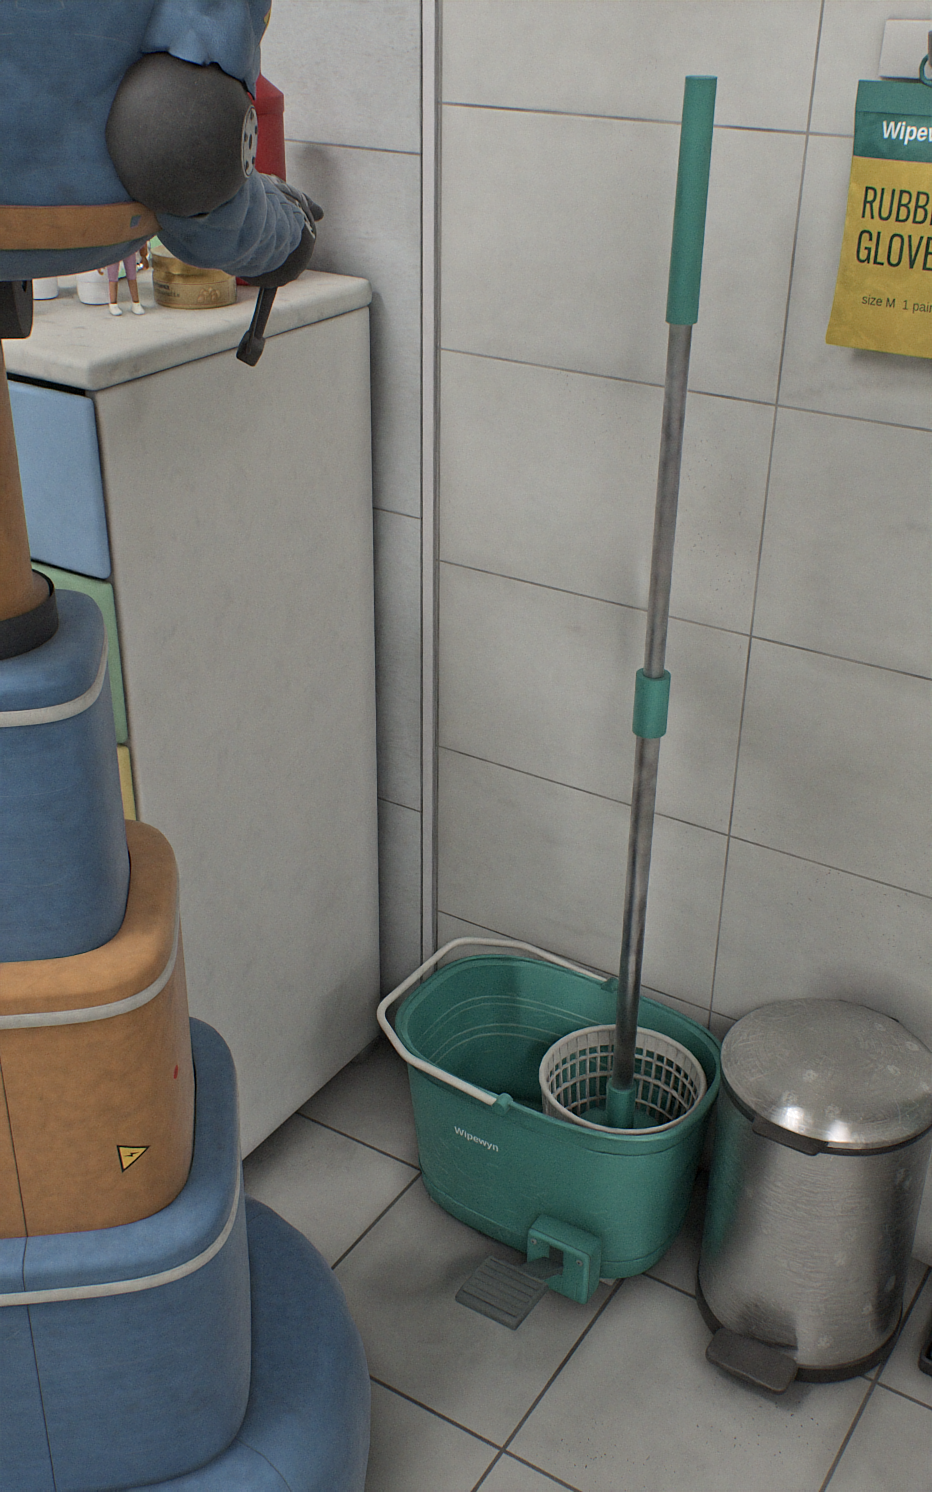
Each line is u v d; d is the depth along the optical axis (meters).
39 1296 1.303
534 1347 1.798
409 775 2.041
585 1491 1.638
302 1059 2.084
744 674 1.724
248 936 1.897
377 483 1.879
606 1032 1.932
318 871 1.993
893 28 1.384
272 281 1.225
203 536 1.629
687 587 1.719
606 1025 1.929
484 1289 1.688
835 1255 1.672
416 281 1.739
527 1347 1.797
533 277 1.670
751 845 1.809
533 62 1.577
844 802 1.721
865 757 1.685
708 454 1.642
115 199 0.930
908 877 1.716
